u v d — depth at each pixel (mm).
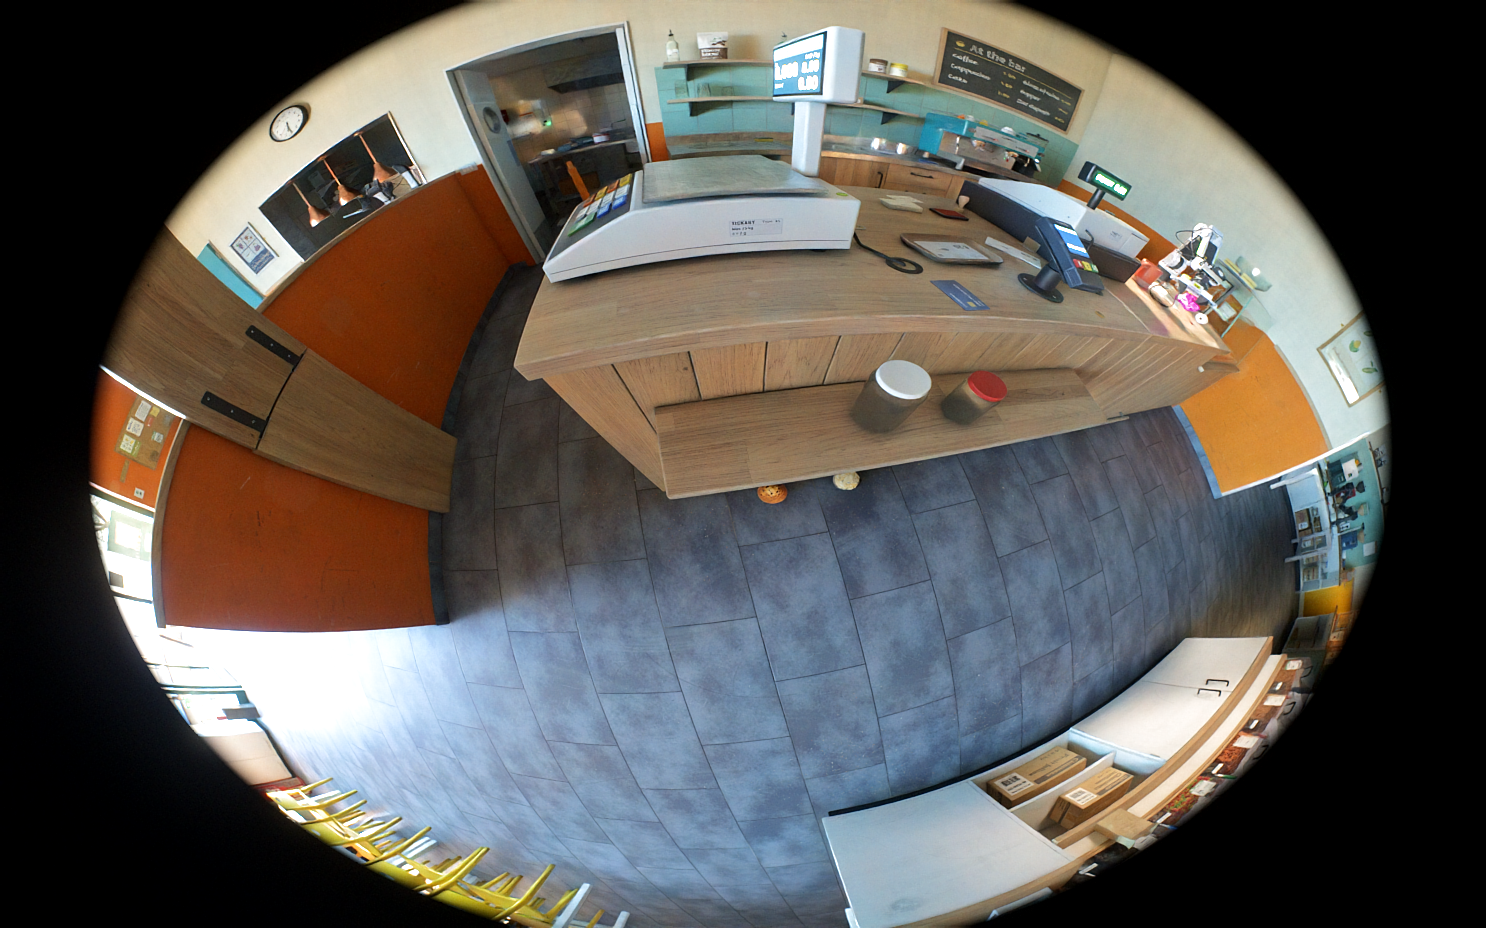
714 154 1052
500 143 974
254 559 297
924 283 404
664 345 371
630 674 927
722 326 358
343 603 548
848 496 1200
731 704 877
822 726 822
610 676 920
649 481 1239
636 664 945
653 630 1003
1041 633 908
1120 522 1079
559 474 1257
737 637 992
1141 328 408
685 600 1051
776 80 207
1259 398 591
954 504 1171
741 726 833
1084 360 576
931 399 561
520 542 1136
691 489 498
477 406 1422
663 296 387
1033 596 984
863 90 783
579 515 1185
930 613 998
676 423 547
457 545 1123
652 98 830
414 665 855
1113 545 1034
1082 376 669
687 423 546
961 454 1261
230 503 263
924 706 828
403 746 585
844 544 1125
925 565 1077
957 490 1195
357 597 614
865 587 1055
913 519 1154
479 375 1513
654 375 473
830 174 1235
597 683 904
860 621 1002
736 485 500
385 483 863
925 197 634
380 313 862
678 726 832
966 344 489
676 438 535
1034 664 848
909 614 1002
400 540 909
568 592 1058
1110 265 453
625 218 317
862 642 967
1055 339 480
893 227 498
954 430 533
